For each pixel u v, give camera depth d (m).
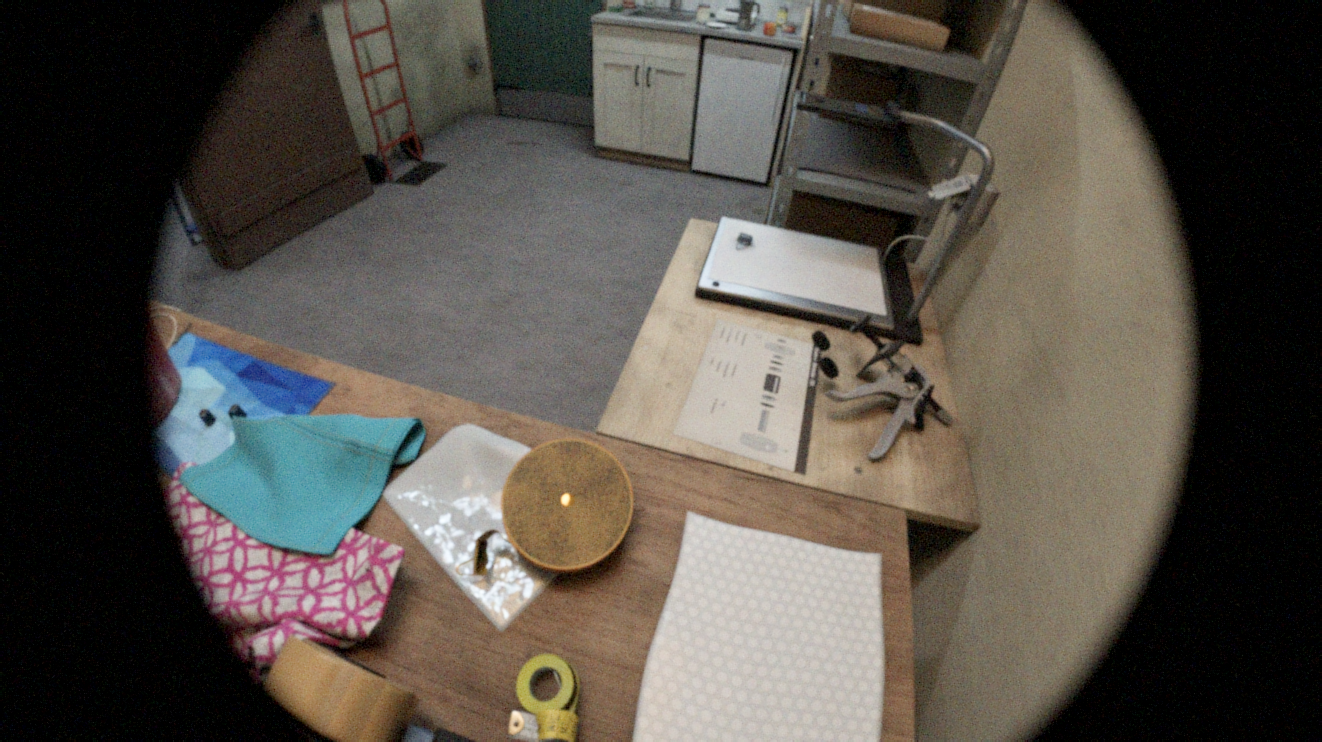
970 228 0.889
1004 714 0.457
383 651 0.352
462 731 0.319
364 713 0.235
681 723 0.335
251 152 1.919
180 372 0.529
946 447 0.731
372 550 0.369
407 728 0.261
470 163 3.027
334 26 2.244
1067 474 0.490
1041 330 0.601
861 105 0.780
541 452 0.433
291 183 2.163
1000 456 0.637
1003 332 0.701
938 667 0.635
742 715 0.341
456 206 2.609
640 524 0.455
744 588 0.414
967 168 0.948
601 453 0.446
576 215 2.616
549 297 2.088
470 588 0.398
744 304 0.935
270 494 0.422
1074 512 0.462
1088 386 0.487
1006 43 0.791
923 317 0.969
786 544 0.446
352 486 0.445
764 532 0.454
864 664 0.371
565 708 0.338
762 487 0.493
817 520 0.471
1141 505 0.366
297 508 0.410
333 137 2.291
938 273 0.821
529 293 2.098
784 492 0.491
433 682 0.341
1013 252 0.712
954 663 0.600
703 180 3.056
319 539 0.387
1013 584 0.532
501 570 0.412
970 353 0.796
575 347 1.877
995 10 0.874
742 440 0.714
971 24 1.015
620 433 0.707
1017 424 0.613
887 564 0.441
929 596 0.727
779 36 2.455
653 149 3.023
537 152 3.205
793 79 2.542
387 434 0.471
